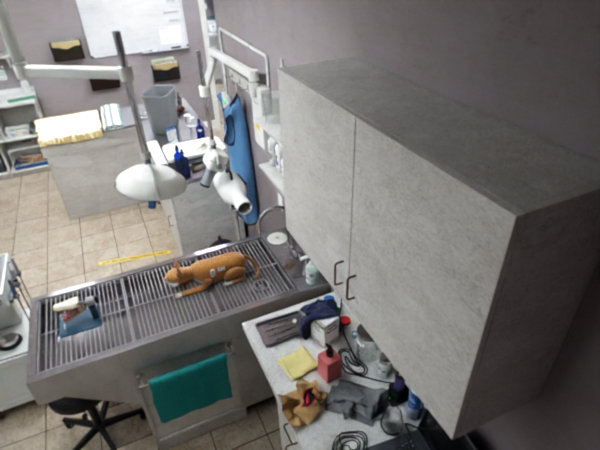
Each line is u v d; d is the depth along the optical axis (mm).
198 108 6611
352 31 1674
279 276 2584
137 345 2184
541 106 1036
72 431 2822
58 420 2888
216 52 2995
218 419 2765
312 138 1494
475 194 865
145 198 1744
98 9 5470
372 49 1587
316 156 1503
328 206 1520
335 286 1651
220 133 6713
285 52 2286
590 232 924
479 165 945
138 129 1716
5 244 4517
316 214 1638
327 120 1359
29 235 4636
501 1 1060
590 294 1047
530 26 1009
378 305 1369
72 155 4526
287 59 2286
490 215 843
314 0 1874
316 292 2519
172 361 2370
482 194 850
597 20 876
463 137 1065
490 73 1144
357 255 1413
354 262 1447
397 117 1182
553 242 882
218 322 2322
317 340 2176
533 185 870
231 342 2483
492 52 1122
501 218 820
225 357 2352
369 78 1473
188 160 3781
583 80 931
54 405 2394
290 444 2052
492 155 982
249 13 2612
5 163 5563
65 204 4745
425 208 1023
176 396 2335
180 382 2297
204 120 6740
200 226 3846
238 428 2806
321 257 1705
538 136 1057
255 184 3426
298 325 2284
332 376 1984
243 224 4023
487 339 973
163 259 4238
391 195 1140
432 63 1328
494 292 888
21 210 5052
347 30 1703
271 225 3350
